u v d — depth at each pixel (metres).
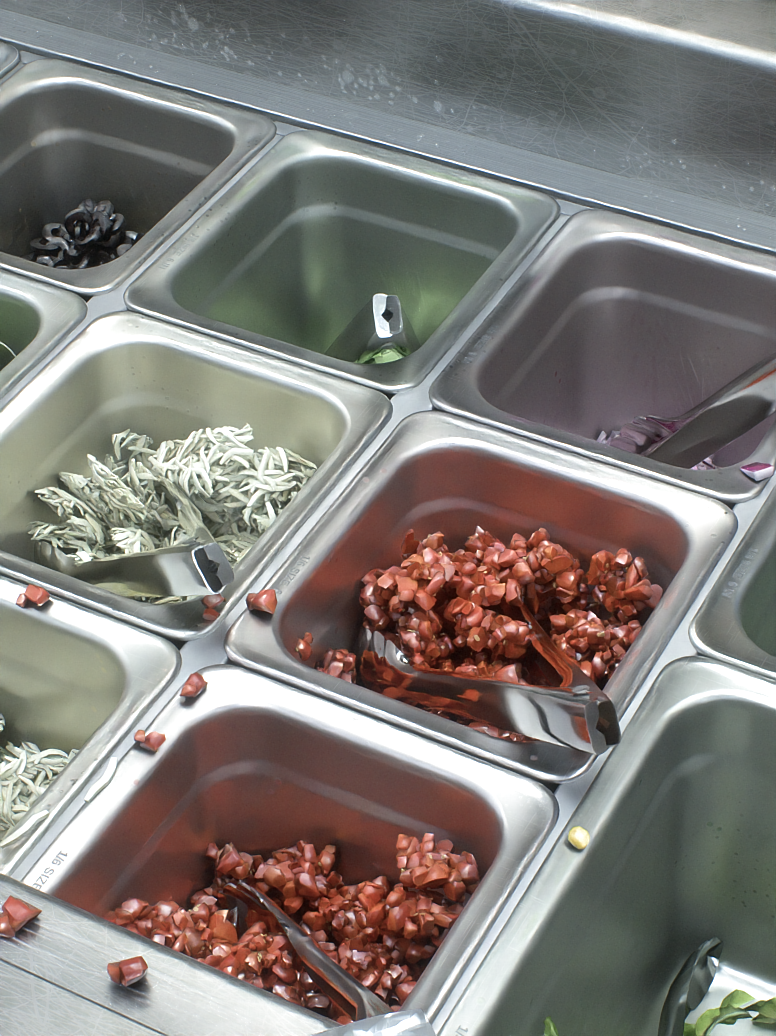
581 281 1.092
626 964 0.874
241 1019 0.647
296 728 0.853
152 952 0.665
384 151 1.140
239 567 0.912
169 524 1.015
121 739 0.843
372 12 1.133
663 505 0.936
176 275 1.070
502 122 1.135
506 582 0.926
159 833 0.850
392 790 0.846
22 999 0.652
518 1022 0.776
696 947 0.933
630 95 1.087
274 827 0.891
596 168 1.124
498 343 1.024
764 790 0.873
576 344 1.106
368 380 1.000
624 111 1.094
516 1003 0.767
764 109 1.054
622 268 1.094
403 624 0.922
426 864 0.813
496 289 1.051
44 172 1.228
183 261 1.076
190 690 0.852
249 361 1.014
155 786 0.838
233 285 1.120
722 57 1.049
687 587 0.897
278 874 0.863
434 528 0.993
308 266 1.177
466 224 1.128
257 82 1.193
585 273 1.091
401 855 0.825
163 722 0.848
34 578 0.908
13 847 0.804
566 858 0.795
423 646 0.916
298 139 1.152
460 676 0.863
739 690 0.855
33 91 1.201
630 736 0.837
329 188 1.155
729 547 0.917
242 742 0.867
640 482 0.945
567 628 0.941
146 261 1.077
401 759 0.834
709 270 1.072
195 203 1.108
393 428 0.979
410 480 0.971
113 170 1.224
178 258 1.076
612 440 1.101
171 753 0.842
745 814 0.885
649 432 1.090
